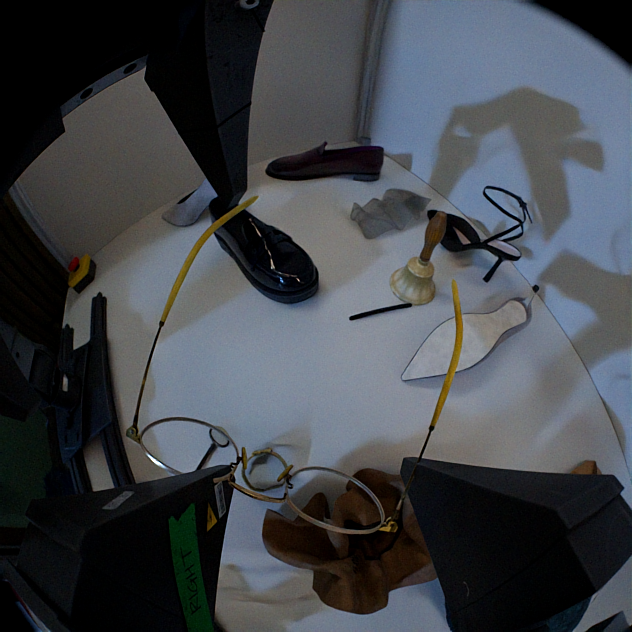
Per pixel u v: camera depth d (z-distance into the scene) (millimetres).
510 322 347
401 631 249
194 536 59
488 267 464
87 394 268
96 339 299
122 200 355
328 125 522
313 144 568
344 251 434
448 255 460
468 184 449
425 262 355
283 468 315
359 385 360
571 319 410
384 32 207
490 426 359
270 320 378
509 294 448
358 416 346
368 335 385
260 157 525
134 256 402
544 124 206
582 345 408
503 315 349
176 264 400
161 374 333
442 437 348
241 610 238
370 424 345
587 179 217
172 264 400
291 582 266
